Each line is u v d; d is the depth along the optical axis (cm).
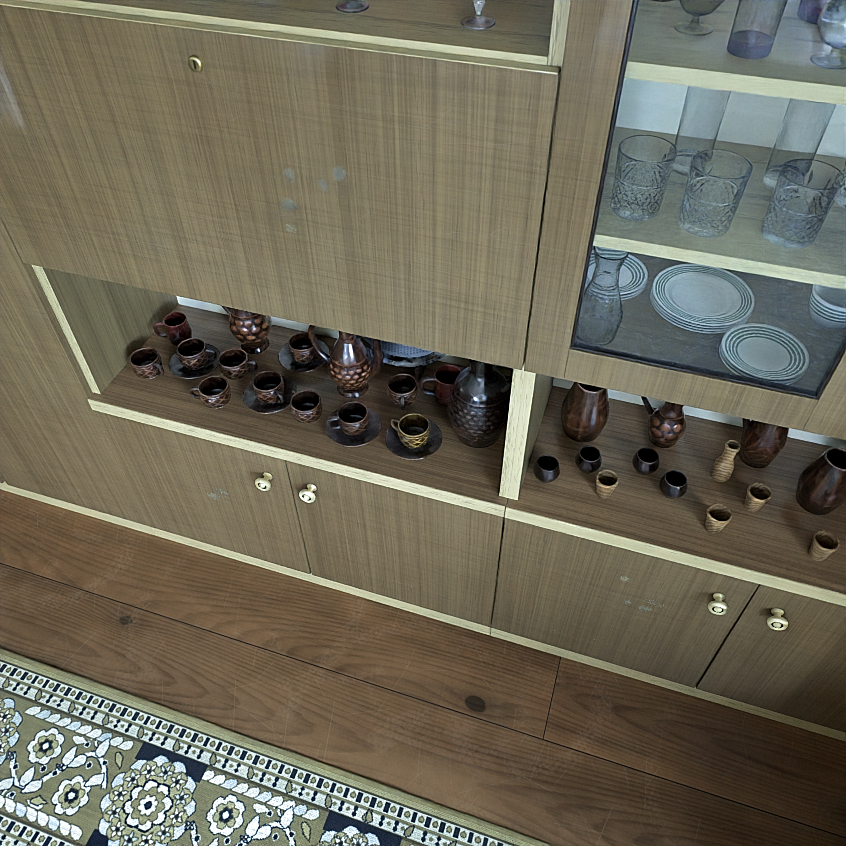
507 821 152.6
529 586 157.8
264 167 103.2
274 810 153.8
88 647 179.1
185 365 163.9
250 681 173.1
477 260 102.9
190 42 93.4
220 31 91.1
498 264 102.2
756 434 140.2
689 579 138.5
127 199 115.8
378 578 176.5
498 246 100.2
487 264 102.8
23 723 166.4
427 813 153.2
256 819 152.7
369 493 152.2
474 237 100.4
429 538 157.0
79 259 129.5
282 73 92.4
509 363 114.6
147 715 167.4
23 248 132.2
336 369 153.4
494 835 150.3
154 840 150.3
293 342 167.4
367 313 116.7
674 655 158.8
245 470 161.2
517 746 162.6
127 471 178.7
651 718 166.4
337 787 156.7
